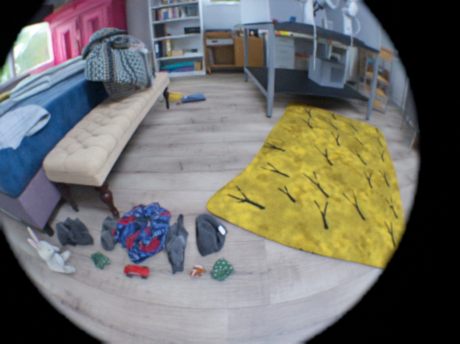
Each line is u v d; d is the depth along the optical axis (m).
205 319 0.511
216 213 0.940
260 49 2.846
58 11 2.041
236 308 0.543
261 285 0.614
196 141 1.510
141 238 0.750
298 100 2.137
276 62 2.754
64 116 0.952
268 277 0.639
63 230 0.706
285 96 2.248
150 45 3.273
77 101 1.072
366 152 1.202
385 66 2.426
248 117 1.796
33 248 0.678
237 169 1.216
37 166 0.714
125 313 0.511
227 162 1.279
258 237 0.812
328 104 2.049
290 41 2.528
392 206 0.726
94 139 0.835
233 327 0.471
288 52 2.635
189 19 2.962
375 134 1.417
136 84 1.229
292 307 0.497
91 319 0.444
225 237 0.821
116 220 0.927
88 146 0.818
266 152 1.320
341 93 1.722
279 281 0.613
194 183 1.141
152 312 0.532
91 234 0.839
